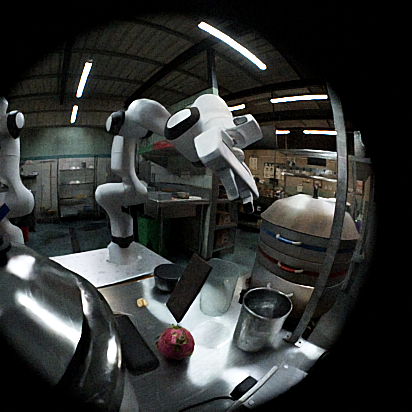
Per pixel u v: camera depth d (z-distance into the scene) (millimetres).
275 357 274
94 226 4157
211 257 2620
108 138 4794
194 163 509
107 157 4917
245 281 947
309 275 451
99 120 4563
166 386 235
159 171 3352
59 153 4138
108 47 2000
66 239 3167
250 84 3179
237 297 804
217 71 2892
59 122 3926
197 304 509
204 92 2134
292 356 260
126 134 707
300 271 453
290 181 5864
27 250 145
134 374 143
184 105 2530
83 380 74
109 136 4794
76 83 3136
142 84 3585
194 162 503
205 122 366
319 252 428
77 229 3840
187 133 402
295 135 5326
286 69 2106
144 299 512
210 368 279
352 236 383
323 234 417
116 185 815
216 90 2027
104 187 787
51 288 117
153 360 157
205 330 398
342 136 199
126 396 100
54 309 101
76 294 141
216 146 253
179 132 402
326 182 4576
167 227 2657
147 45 2084
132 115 593
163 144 2199
